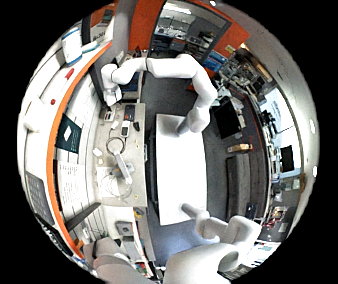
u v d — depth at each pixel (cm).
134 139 65.6
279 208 106.0
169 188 73.1
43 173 5.2
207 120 48.8
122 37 52.8
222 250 5.5
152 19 45.3
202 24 122.3
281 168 147.1
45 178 5.2
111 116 64.4
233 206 143.0
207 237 32.1
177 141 86.0
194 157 86.5
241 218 20.2
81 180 35.2
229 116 168.9
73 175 28.7
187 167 82.1
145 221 88.8
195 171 83.2
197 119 49.8
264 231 87.1
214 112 212.0
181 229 130.5
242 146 167.3
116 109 65.9
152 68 28.0
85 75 29.1
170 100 196.2
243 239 10.2
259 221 152.2
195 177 81.7
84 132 42.2
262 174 133.4
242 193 139.8
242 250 5.9
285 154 142.0
